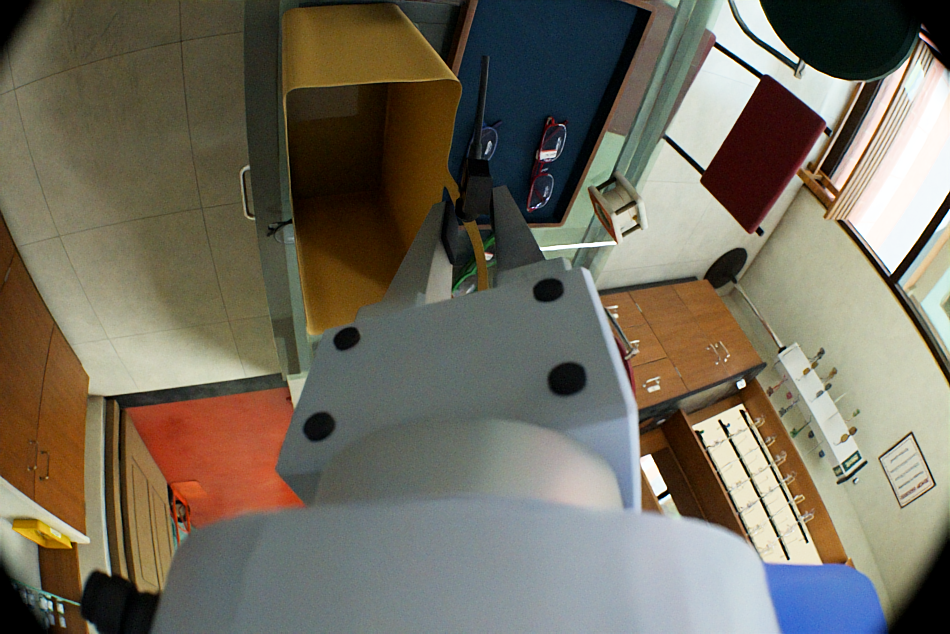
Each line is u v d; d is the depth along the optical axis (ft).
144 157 3.903
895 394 6.537
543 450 0.206
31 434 3.400
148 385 6.466
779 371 8.507
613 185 2.357
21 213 3.487
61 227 3.921
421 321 0.329
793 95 2.894
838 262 7.805
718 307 8.808
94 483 5.270
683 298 8.741
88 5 2.450
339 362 0.318
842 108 6.795
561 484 0.193
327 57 0.908
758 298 10.123
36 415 3.614
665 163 6.612
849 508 7.342
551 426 0.226
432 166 1.162
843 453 6.799
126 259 4.683
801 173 7.249
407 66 0.914
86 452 5.524
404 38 1.029
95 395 6.134
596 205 2.219
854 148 8.027
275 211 1.746
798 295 8.962
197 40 3.288
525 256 0.424
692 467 7.209
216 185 4.542
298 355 2.476
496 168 1.891
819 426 7.303
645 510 6.504
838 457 6.819
